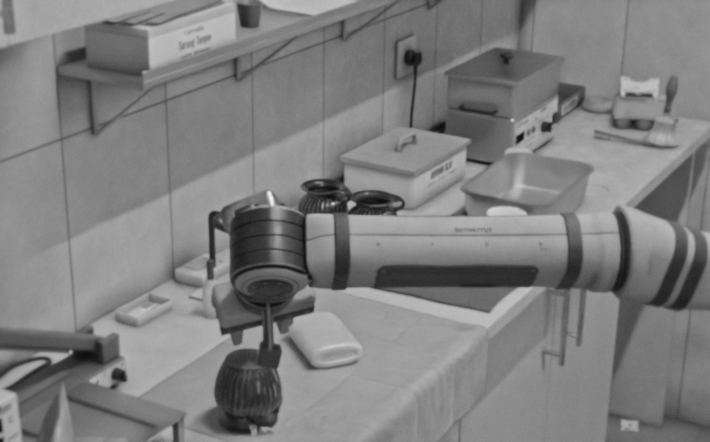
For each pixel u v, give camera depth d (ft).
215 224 6.875
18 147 5.955
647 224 4.426
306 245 4.333
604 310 9.042
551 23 10.886
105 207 6.600
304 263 4.314
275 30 6.705
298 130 8.138
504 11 10.678
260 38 6.596
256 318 4.710
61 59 6.090
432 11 9.485
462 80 9.034
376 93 8.967
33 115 5.999
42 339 5.599
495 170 8.432
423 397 6.073
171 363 6.264
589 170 8.358
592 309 8.777
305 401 5.924
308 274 4.331
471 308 6.891
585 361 8.882
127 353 6.357
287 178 8.138
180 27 6.025
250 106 7.597
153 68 5.882
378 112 9.052
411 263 4.330
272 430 5.671
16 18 4.407
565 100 10.294
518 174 8.707
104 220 6.614
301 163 8.254
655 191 10.665
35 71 5.952
